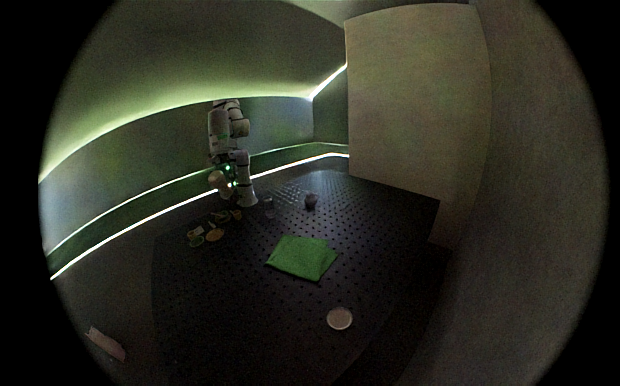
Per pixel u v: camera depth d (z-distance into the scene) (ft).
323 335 1.265
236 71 13.866
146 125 10.169
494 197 1.882
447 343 1.211
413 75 3.323
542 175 0.558
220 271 1.976
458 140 3.213
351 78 4.593
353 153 5.713
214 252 2.327
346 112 24.473
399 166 4.708
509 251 0.951
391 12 2.604
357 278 1.943
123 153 8.508
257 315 1.439
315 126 30.020
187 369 0.563
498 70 1.319
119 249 3.877
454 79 2.624
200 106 14.903
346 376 1.896
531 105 0.604
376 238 2.645
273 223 3.162
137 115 8.897
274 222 3.193
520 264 0.658
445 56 2.465
